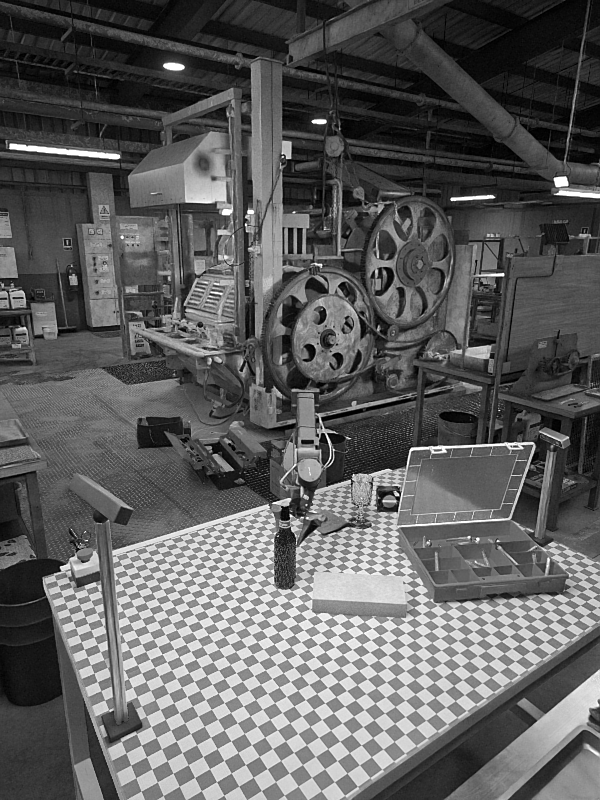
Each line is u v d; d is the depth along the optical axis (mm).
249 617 1333
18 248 9359
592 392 3478
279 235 4794
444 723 1051
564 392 3488
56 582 1463
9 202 9127
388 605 1329
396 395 5910
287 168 12222
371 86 7833
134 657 1206
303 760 974
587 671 2282
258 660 1199
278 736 1020
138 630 1287
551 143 10482
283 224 4849
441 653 1225
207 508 3599
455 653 1226
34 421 5247
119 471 4152
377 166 8728
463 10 7839
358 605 1336
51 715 2050
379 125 11151
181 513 3529
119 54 8567
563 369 3554
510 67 8777
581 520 3494
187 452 3891
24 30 7406
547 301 3617
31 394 6128
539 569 1444
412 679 1153
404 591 1372
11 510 2817
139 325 8218
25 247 9415
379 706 1086
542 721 1033
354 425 5230
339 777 945
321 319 5104
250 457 4018
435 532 1660
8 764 1866
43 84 8868
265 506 1886
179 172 4570
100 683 1137
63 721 2025
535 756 964
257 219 4681
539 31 8279
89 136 9811
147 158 5478
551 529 3369
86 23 5655
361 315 5257
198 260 8477
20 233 9323
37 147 6083
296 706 1084
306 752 989
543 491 1637
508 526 1693
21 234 9335
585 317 3945
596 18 7632
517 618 1341
